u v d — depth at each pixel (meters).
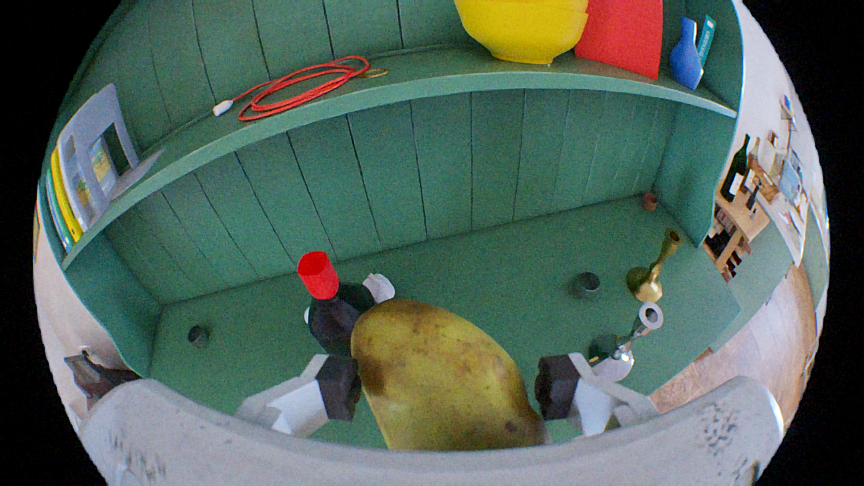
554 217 0.634
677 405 0.950
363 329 0.103
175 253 0.456
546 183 0.573
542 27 0.192
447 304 0.514
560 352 0.432
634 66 0.269
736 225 0.604
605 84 0.241
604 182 0.608
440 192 0.533
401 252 0.601
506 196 0.576
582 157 0.541
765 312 1.045
